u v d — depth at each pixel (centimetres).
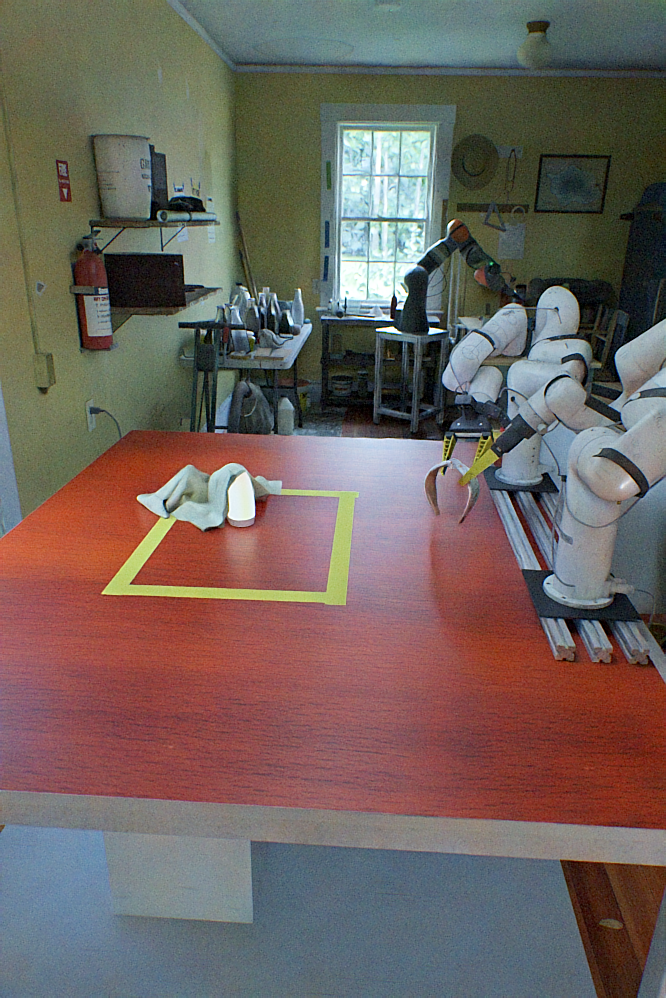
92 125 270.8
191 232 422.5
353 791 91.6
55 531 164.3
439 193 551.2
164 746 98.7
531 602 138.0
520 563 151.0
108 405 297.8
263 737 100.8
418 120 533.2
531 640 125.5
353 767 95.6
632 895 169.2
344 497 187.8
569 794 91.9
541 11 380.1
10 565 148.1
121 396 313.0
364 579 145.4
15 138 213.6
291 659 118.7
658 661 120.7
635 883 172.3
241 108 537.9
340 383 586.1
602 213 551.2
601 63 500.9
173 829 92.7
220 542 160.5
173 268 283.9
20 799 91.0
